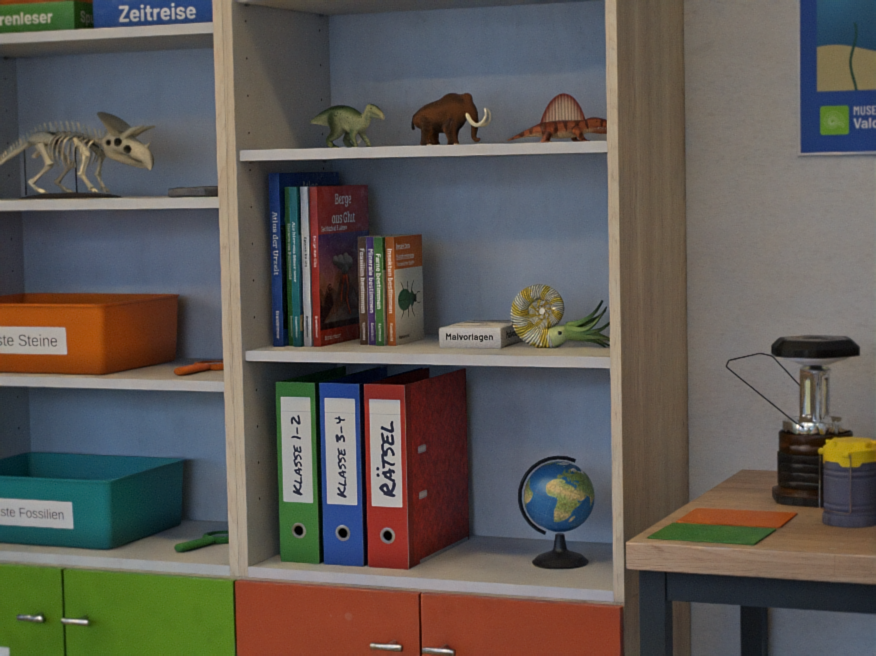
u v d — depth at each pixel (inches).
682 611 136.90
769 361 135.35
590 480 132.40
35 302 154.44
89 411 155.89
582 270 139.12
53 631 139.95
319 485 134.69
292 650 132.64
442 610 128.12
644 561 110.93
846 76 131.38
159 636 136.59
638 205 125.93
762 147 134.29
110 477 153.08
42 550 141.80
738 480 131.80
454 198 142.41
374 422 132.24
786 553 107.75
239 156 132.50
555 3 138.24
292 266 134.88
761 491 127.24
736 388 136.40
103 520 140.96
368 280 135.14
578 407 140.10
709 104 135.45
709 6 134.88
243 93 132.93
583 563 131.97
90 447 156.13
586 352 127.02
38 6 141.59
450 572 131.04
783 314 134.70
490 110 140.77
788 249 134.19
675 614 135.23
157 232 152.14
